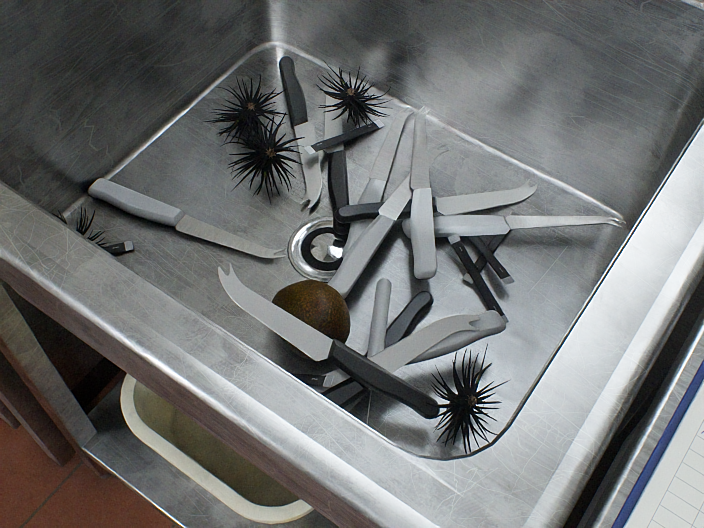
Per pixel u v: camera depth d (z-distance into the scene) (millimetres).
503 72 866
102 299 516
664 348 1126
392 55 949
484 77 887
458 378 724
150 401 1189
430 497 449
